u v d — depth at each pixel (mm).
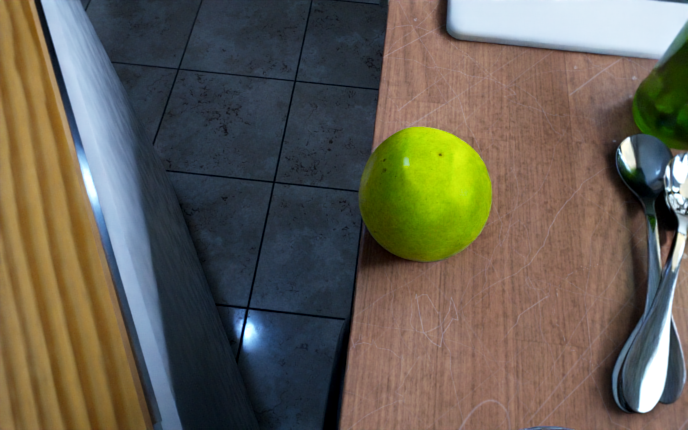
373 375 301
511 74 401
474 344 310
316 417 1155
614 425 292
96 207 509
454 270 330
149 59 1590
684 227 331
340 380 545
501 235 342
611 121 384
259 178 1417
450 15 417
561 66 406
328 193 1402
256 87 1552
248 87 1552
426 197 276
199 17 1670
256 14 1682
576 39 408
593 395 299
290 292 1279
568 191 357
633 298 325
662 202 355
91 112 582
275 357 1210
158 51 1604
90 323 439
